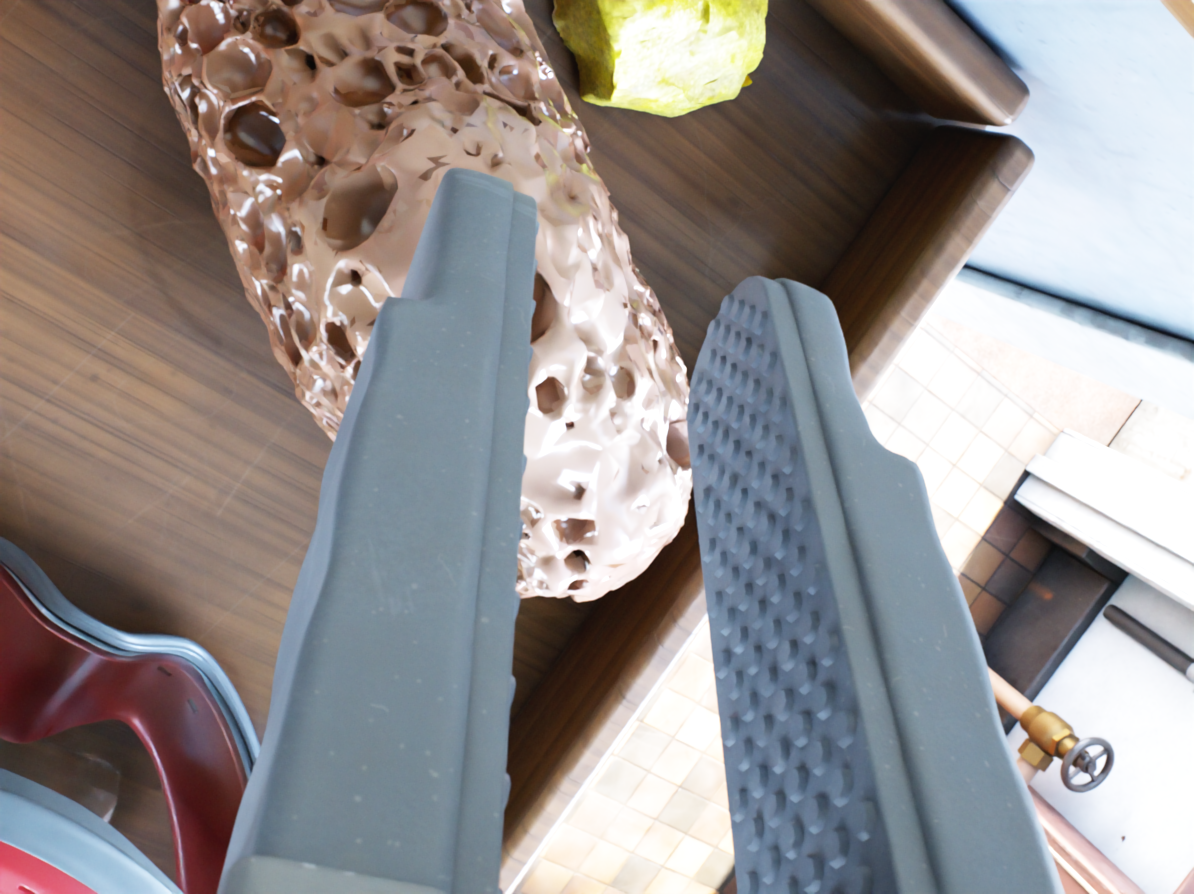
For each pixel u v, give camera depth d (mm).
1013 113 278
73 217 254
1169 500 1396
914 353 1472
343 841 70
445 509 94
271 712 100
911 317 286
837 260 315
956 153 294
